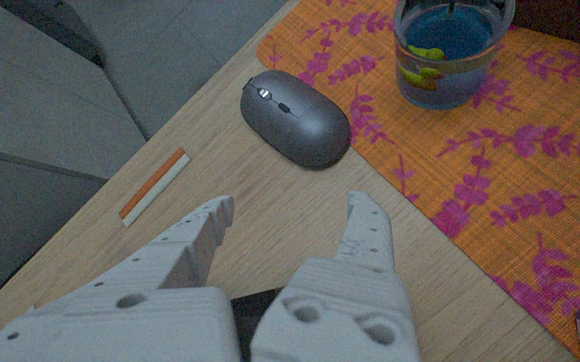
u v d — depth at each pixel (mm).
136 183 298
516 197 186
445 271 191
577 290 166
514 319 173
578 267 168
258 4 1338
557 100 191
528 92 198
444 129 210
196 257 82
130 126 1232
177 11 1513
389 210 211
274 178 248
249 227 244
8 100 753
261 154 257
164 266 71
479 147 200
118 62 1574
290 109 229
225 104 284
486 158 197
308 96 234
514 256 179
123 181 305
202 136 284
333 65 253
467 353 177
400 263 200
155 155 299
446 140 208
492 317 177
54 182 742
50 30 1344
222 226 106
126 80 1516
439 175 204
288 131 228
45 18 1304
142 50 1531
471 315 180
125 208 291
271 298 157
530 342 168
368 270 51
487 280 182
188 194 273
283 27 281
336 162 233
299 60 266
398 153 217
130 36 1593
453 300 185
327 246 219
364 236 80
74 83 1116
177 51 1441
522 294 173
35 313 53
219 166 269
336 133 220
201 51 1387
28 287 313
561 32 195
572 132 184
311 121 220
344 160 231
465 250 188
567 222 174
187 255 80
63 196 788
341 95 243
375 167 220
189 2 1499
